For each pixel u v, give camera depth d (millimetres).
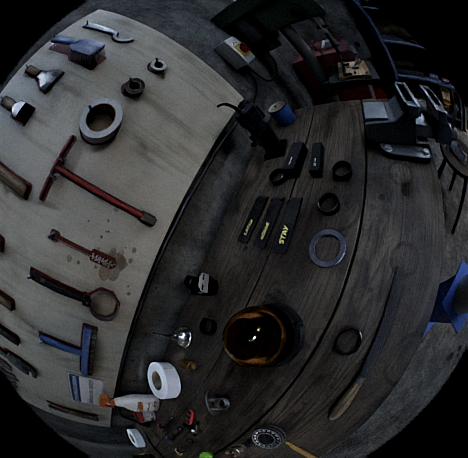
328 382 198
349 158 368
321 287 313
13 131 120
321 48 650
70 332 305
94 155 327
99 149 332
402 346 133
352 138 376
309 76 809
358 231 302
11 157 145
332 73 531
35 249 245
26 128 156
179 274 558
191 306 551
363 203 316
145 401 383
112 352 396
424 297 141
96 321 368
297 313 321
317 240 362
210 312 485
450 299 111
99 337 371
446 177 467
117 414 371
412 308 154
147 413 378
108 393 357
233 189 646
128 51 272
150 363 510
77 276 334
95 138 285
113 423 333
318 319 286
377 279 234
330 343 244
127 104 344
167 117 428
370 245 269
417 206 203
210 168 572
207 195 582
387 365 135
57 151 254
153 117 402
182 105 446
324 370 220
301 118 562
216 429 251
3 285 144
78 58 173
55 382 198
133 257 438
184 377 424
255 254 469
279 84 739
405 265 198
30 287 226
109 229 387
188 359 452
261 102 672
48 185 249
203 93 477
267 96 691
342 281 287
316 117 507
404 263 201
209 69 464
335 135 423
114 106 288
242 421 239
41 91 141
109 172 364
